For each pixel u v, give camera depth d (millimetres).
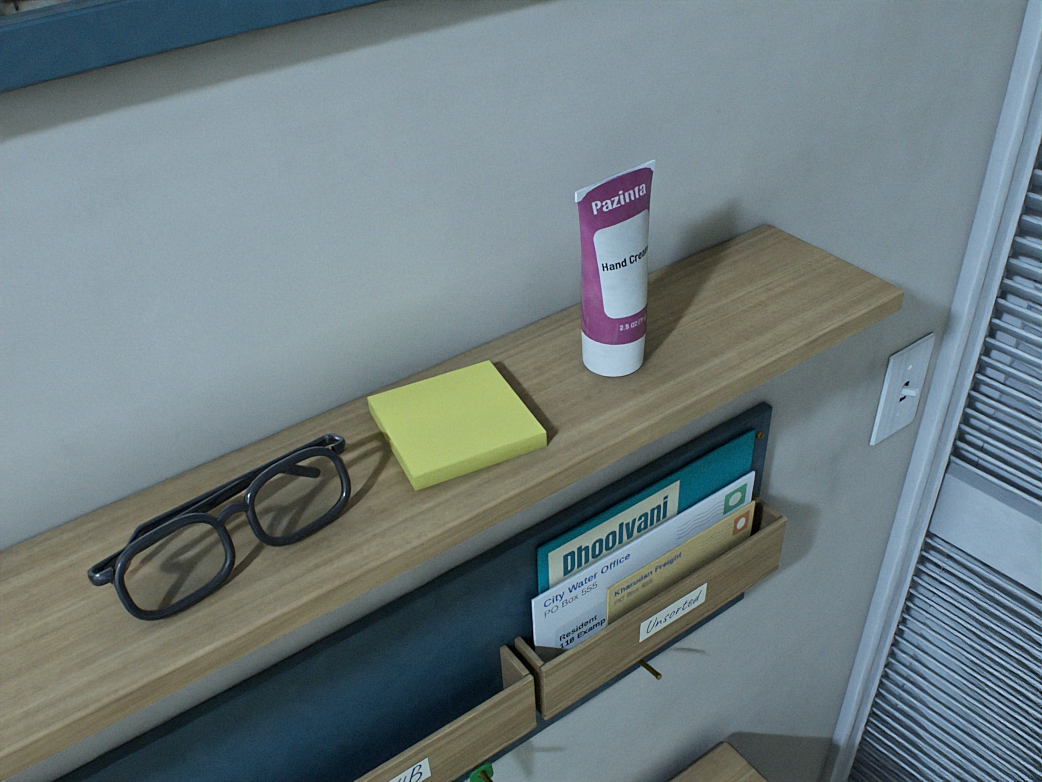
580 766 972
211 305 481
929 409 1037
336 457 474
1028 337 1012
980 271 925
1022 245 978
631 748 1022
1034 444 1060
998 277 973
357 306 534
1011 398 1176
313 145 471
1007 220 928
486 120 524
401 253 534
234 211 464
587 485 742
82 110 400
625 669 900
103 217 428
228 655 429
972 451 1128
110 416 477
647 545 794
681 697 1033
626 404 546
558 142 561
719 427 807
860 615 1235
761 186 691
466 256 562
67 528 485
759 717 1200
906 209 822
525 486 498
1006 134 843
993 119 837
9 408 444
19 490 467
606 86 562
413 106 493
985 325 1009
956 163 835
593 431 528
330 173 484
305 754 680
